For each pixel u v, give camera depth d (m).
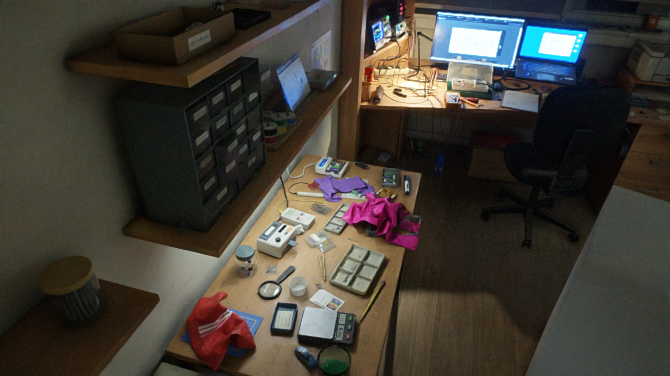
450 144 3.722
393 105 2.539
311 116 1.383
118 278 0.912
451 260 2.501
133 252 0.944
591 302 1.351
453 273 2.413
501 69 2.887
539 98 2.703
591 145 2.178
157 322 1.085
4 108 0.611
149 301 0.732
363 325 1.184
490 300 2.255
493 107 2.548
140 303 0.728
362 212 1.525
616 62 3.059
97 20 0.740
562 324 1.454
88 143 0.769
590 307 1.361
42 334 0.671
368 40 2.448
